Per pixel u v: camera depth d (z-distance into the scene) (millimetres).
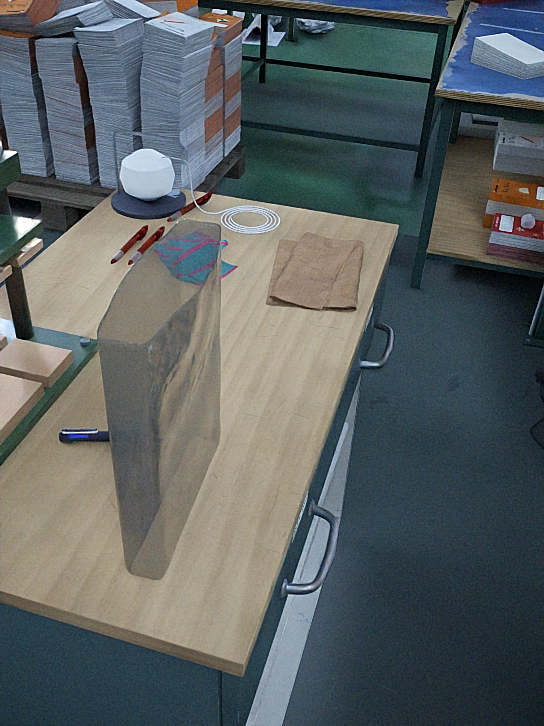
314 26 6003
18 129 3066
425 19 3246
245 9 3479
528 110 2338
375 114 4479
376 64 5414
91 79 2840
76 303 1072
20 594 673
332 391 932
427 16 3240
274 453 837
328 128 4238
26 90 2947
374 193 3520
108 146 2989
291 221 1322
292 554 850
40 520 744
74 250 1201
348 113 4473
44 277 1128
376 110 4543
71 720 806
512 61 2485
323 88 4869
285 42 5831
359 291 1135
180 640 642
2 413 827
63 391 908
